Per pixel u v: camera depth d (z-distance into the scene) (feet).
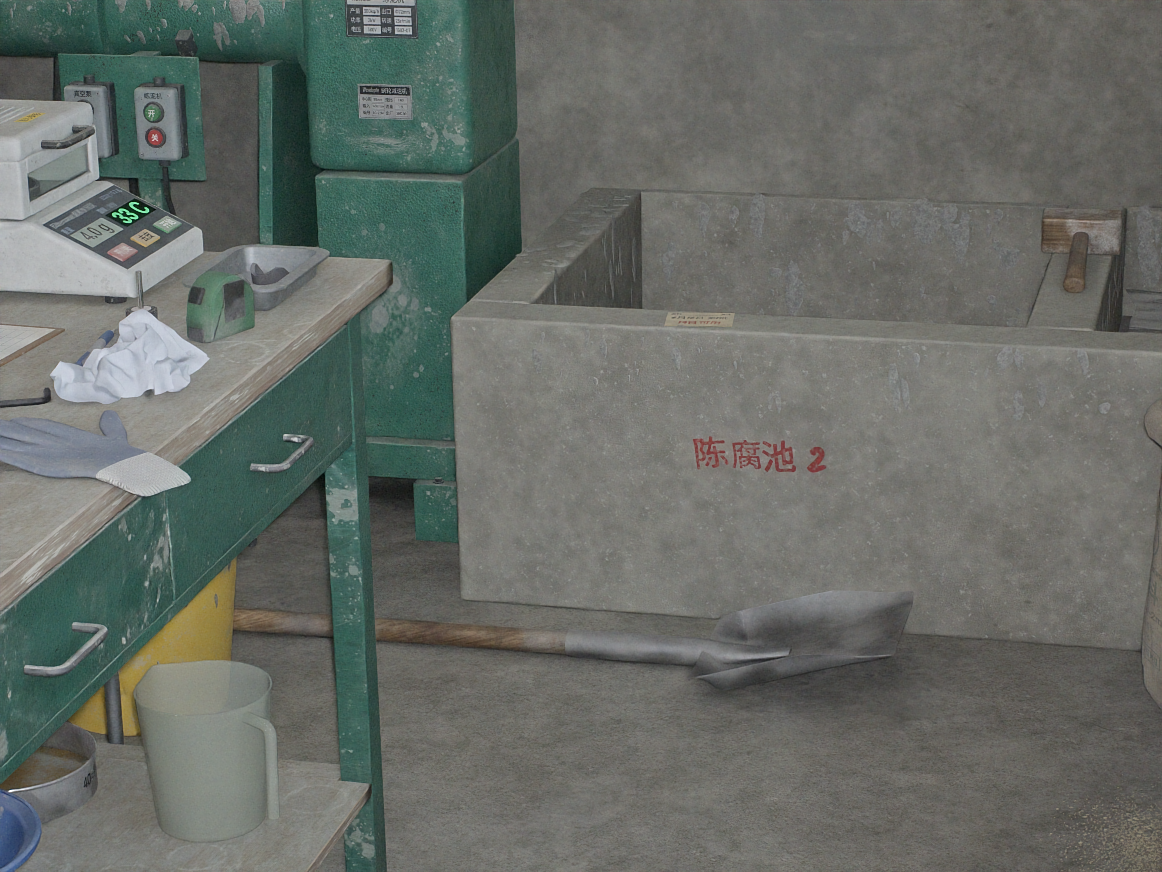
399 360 14.579
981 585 13.141
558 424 13.428
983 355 12.781
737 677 12.545
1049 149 15.276
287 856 9.937
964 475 12.989
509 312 13.449
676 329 13.128
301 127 14.977
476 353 13.418
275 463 9.268
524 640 13.121
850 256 15.654
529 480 13.561
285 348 9.018
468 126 14.172
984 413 12.868
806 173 15.667
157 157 14.157
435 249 14.328
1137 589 12.952
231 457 8.866
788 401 13.093
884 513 13.150
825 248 15.676
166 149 14.128
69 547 7.455
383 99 14.208
